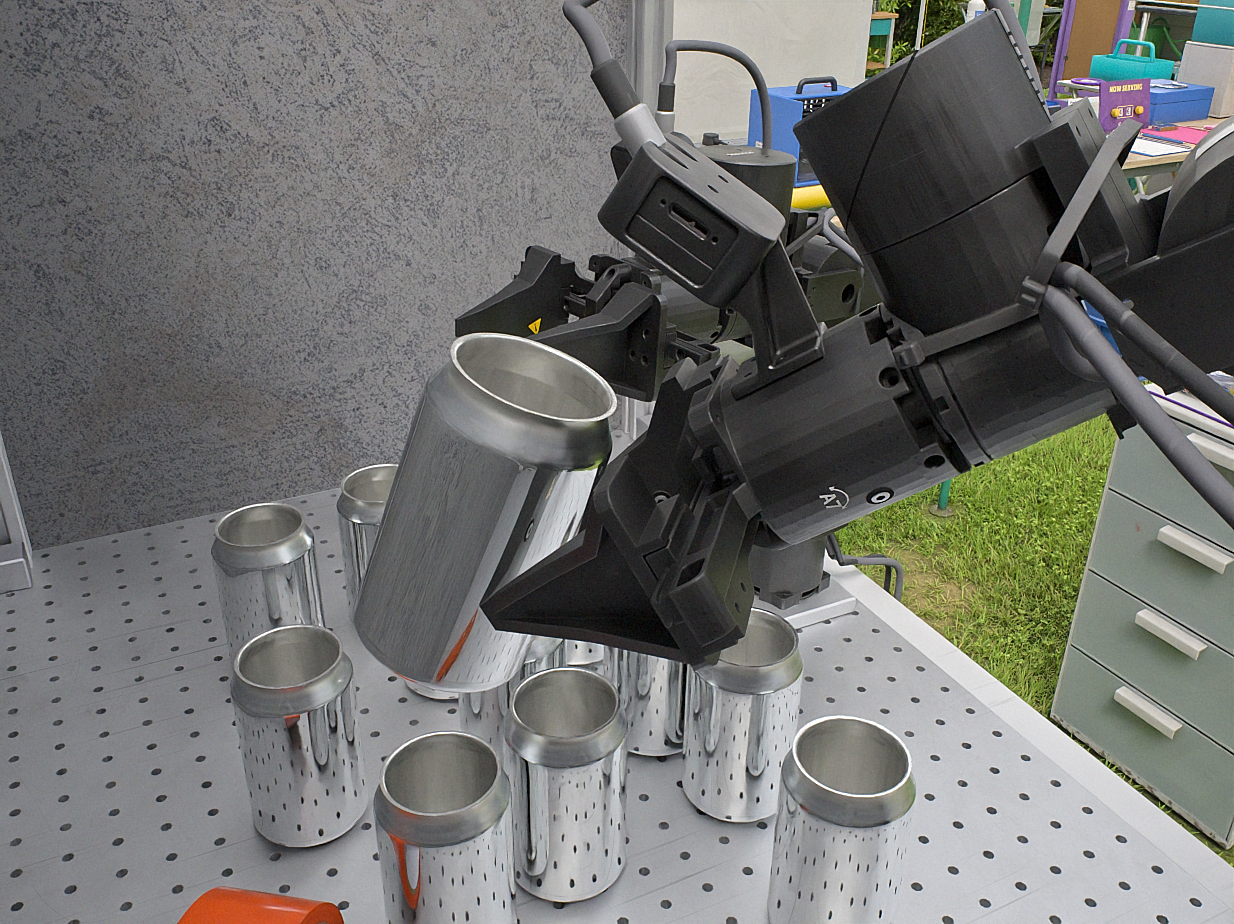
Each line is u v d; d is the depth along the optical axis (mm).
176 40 803
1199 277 260
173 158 835
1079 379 296
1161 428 247
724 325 670
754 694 602
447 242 960
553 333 577
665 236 314
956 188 285
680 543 308
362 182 906
